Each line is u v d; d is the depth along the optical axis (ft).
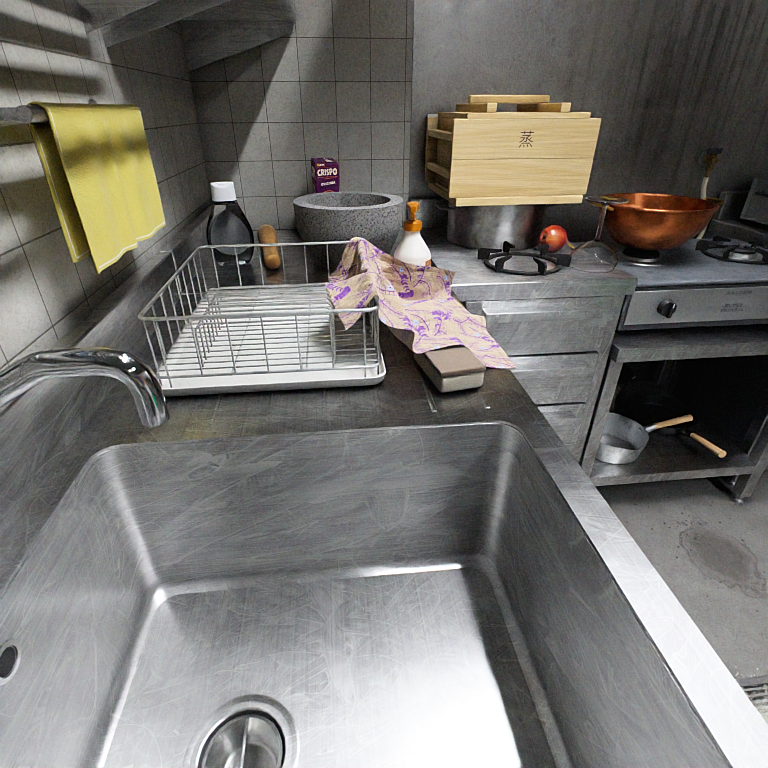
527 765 1.611
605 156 4.970
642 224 3.853
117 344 2.241
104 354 0.831
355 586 2.217
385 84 4.427
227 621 2.067
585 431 4.360
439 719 1.733
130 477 1.873
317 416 1.955
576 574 1.486
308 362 2.145
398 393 2.111
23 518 1.471
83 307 2.191
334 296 2.347
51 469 1.671
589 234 5.381
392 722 1.725
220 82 4.283
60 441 1.739
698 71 4.658
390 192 4.916
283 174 4.723
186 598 2.165
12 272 1.715
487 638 1.998
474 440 1.967
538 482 1.735
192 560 2.148
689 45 4.536
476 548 2.313
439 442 1.953
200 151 4.435
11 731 1.254
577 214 5.250
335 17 4.134
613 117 4.787
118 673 1.839
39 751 1.360
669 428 5.213
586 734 1.481
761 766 0.912
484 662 1.911
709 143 5.015
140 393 0.862
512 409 1.997
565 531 1.544
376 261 3.030
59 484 1.604
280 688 1.827
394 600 2.153
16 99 1.793
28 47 1.886
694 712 1.006
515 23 4.301
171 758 1.631
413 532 2.210
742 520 4.947
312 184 4.798
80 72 2.286
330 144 4.632
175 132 3.713
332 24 4.157
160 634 2.016
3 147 1.705
